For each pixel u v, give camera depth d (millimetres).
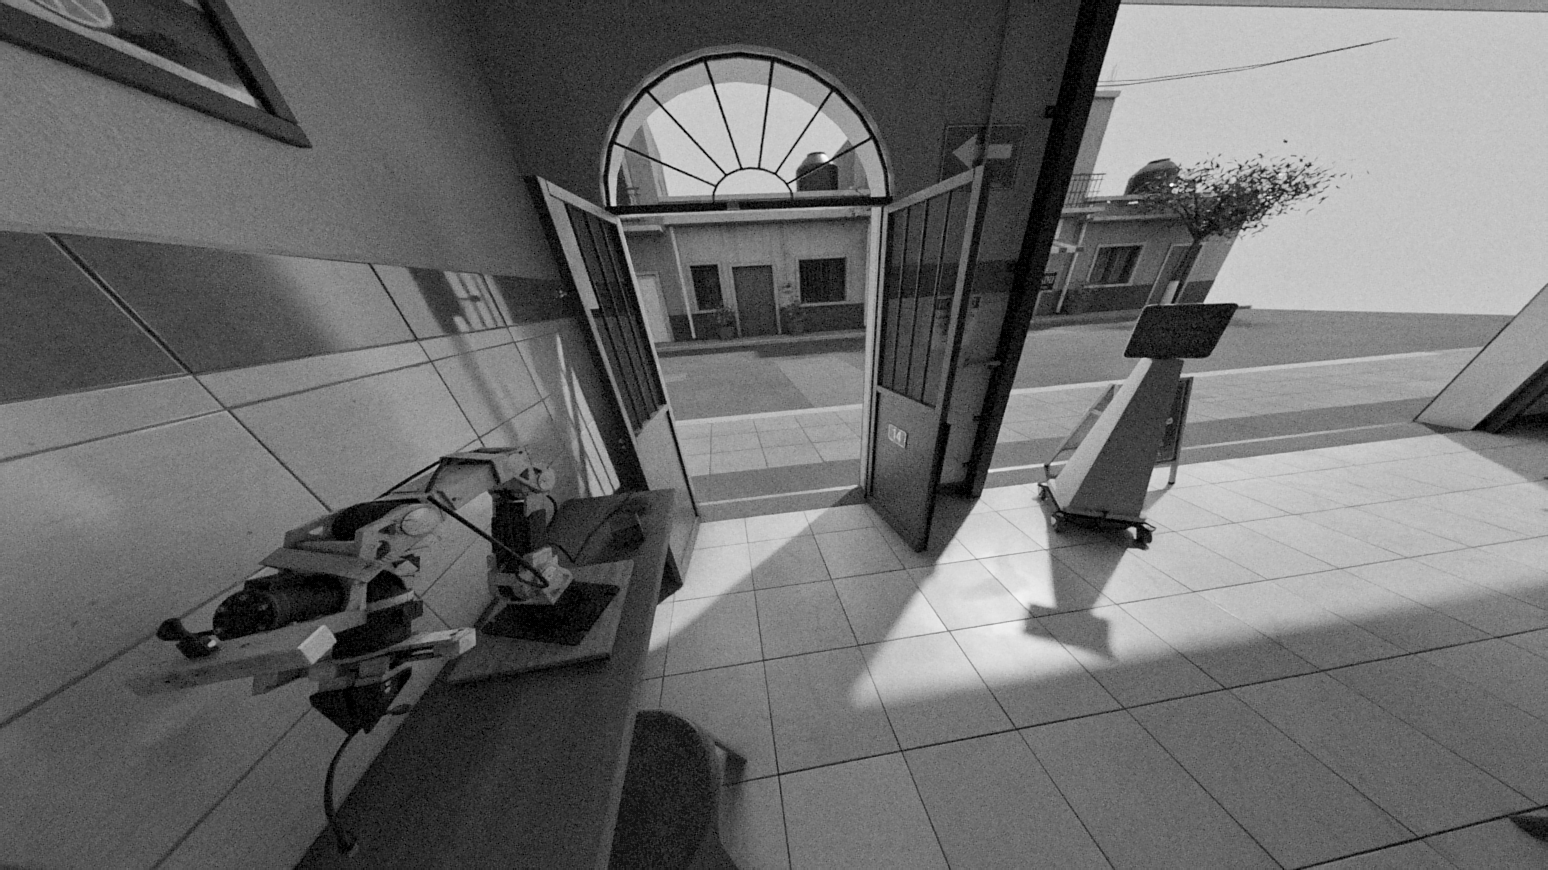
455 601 621
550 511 960
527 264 1075
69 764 267
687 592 1531
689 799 623
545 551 583
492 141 998
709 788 634
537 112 1072
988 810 851
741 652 1261
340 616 330
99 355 309
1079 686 1095
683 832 584
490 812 404
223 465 371
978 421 1886
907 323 1557
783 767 950
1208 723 988
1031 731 994
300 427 443
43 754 258
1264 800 841
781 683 1154
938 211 1354
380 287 580
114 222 334
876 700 1091
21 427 270
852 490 2225
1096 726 996
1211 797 850
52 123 310
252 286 419
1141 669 1132
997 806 857
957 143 1249
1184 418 1971
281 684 351
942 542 1735
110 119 341
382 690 347
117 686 291
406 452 577
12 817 245
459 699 523
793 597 1474
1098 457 1615
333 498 465
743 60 1128
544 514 593
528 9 967
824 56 1092
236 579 367
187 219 381
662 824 596
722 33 1039
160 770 305
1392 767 882
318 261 494
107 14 343
